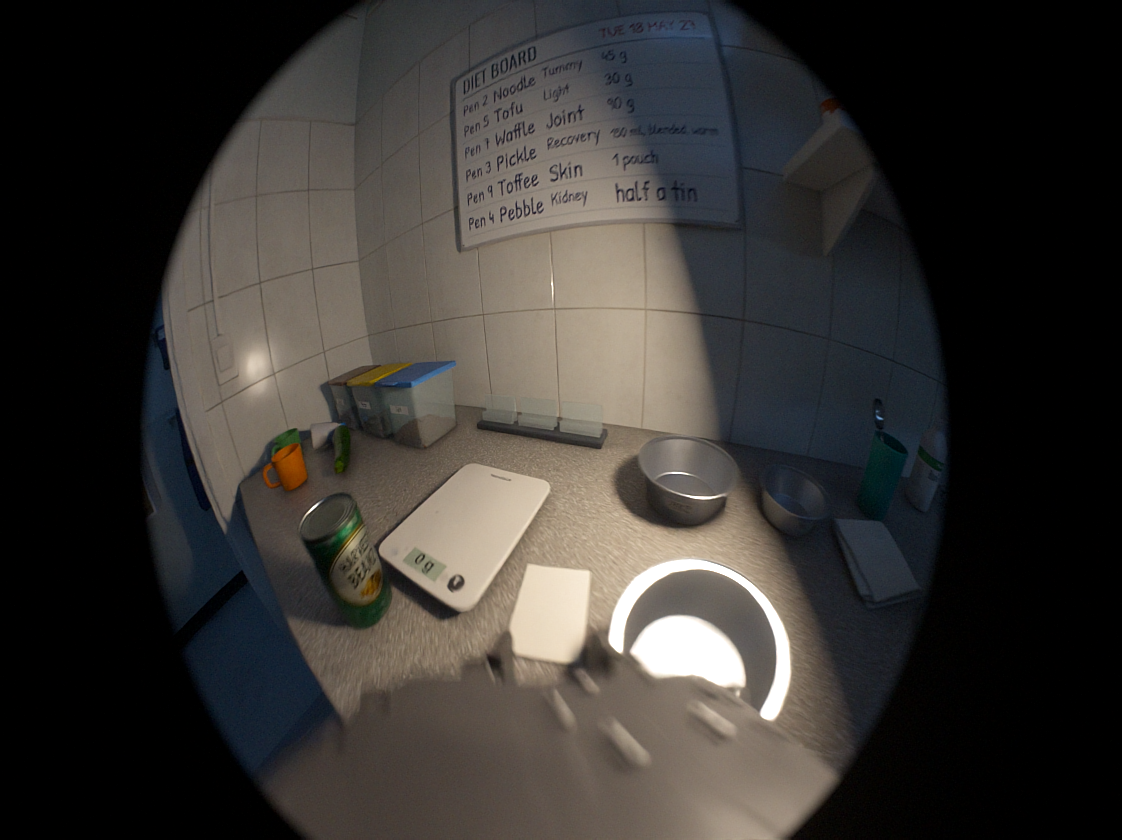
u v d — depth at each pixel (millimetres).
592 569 308
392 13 351
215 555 964
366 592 237
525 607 270
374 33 402
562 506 406
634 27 256
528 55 357
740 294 411
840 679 121
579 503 408
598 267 517
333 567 208
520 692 61
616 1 238
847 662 129
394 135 568
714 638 209
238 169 292
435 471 510
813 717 112
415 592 288
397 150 586
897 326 233
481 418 706
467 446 585
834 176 183
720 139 305
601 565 311
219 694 505
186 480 777
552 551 336
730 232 378
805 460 418
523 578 305
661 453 435
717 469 387
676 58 262
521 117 432
